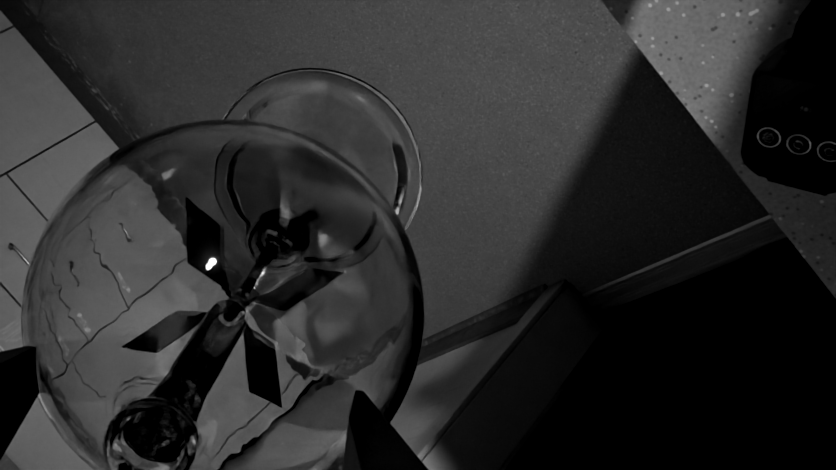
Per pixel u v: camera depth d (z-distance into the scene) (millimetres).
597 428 2044
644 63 1414
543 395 1675
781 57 294
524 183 1731
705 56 362
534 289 1887
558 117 1584
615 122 1514
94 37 2413
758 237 1469
